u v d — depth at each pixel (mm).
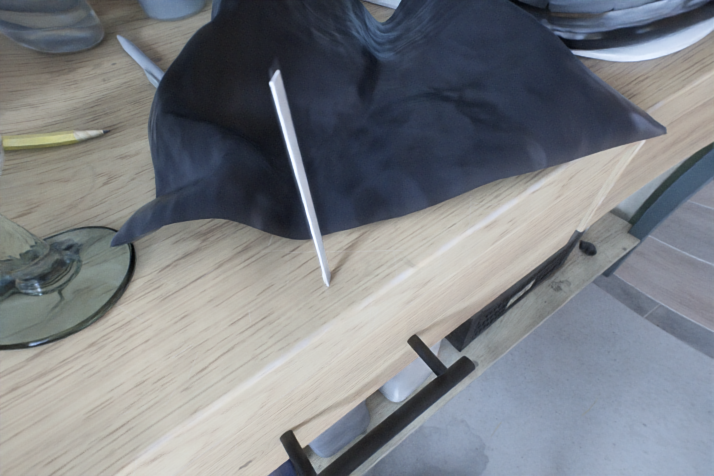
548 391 899
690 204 1194
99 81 297
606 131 186
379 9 333
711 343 945
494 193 189
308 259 175
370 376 276
